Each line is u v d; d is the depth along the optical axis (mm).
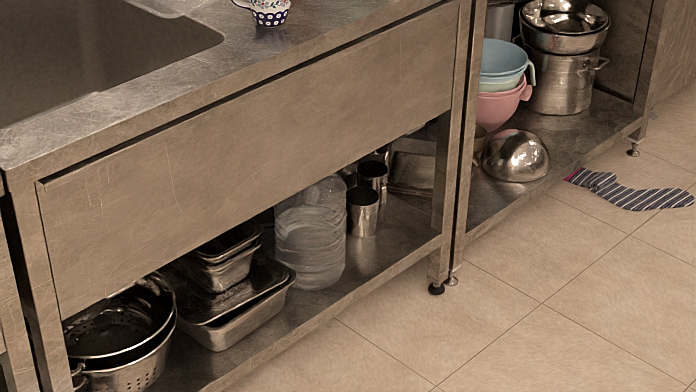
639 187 3123
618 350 2533
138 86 1746
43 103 2232
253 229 2202
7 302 1650
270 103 1915
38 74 2195
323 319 2342
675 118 3466
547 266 2802
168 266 2291
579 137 3057
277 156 1992
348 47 1980
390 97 2181
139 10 2092
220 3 2027
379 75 2121
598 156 3264
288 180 2046
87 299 1780
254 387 2415
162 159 1773
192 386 2129
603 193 3079
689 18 3158
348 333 2572
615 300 2688
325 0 2044
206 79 1769
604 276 2769
